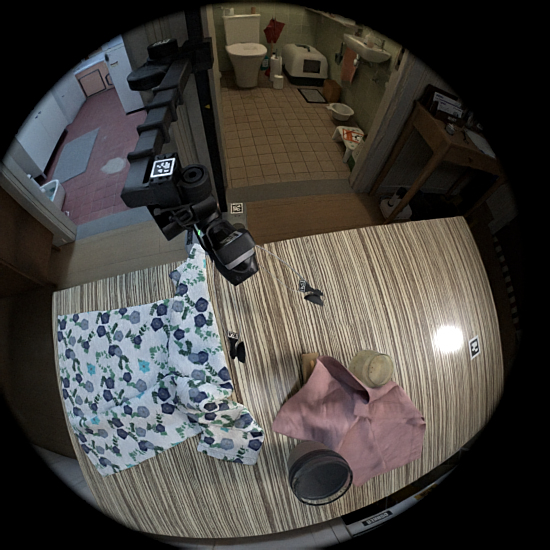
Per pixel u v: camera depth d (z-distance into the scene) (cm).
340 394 46.0
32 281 103.4
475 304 53.3
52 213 112.5
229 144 163.0
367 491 39.0
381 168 126.9
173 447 44.4
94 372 48.8
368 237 59.5
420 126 79.0
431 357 49.5
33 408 102.8
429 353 49.9
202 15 44.5
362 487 39.6
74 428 43.2
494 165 71.2
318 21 140.8
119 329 52.3
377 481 39.8
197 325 51.8
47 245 119.0
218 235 37.8
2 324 120.8
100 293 55.4
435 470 65.5
